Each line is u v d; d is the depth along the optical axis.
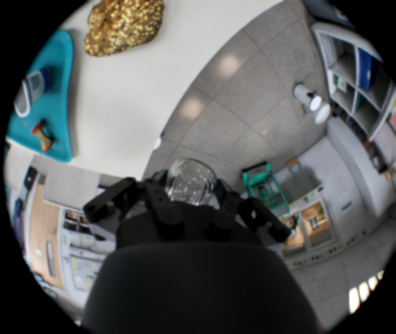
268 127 1.277
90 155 0.186
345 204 1.127
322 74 0.607
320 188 1.465
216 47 0.103
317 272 0.875
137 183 0.093
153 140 0.218
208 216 0.070
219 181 0.142
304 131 1.470
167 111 0.175
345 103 0.591
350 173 1.145
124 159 0.235
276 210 1.496
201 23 0.069
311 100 0.684
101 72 0.080
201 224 0.061
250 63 0.631
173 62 0.111
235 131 1.242
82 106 0.101
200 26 0.073
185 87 0.148
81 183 0.363
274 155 1.889
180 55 0.105
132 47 0.067
